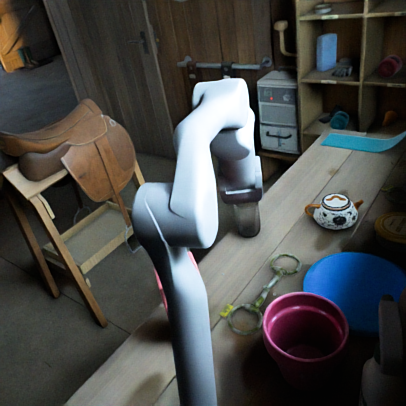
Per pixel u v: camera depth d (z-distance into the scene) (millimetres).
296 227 1062
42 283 2441
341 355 615
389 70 2056
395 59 2048
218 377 741
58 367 1911
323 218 1017
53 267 2134
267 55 2712
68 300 2279
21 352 2024
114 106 3595
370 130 2358
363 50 2016
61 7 3296
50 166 1729
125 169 2022
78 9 3193
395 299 788
